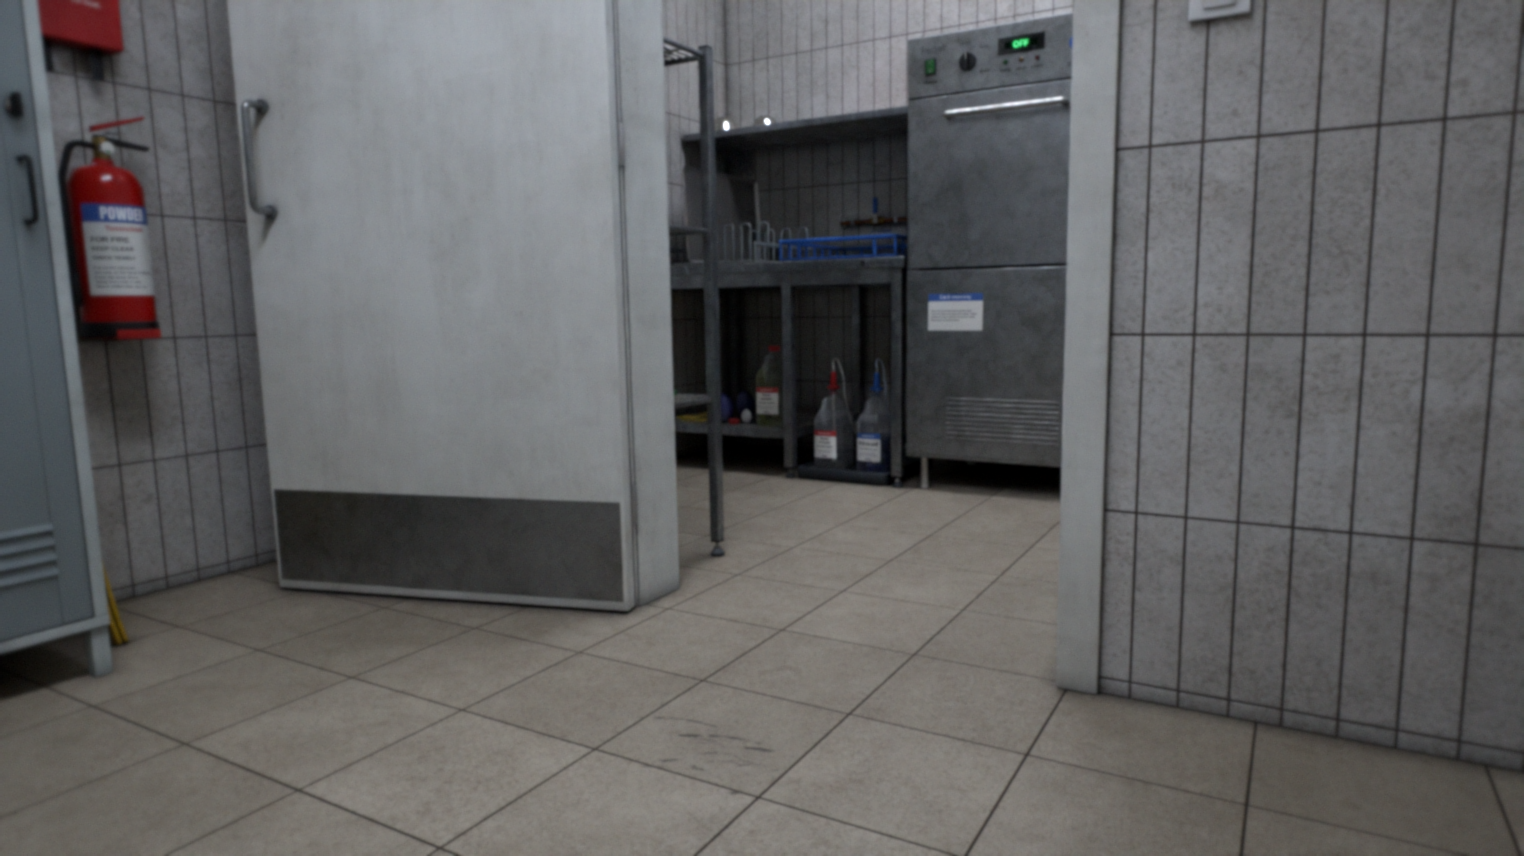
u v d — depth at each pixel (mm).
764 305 4454
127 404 2225
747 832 1210
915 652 1828
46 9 1991
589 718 1554
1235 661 1505
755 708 1583
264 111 2119
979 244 3180
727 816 1249
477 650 1873
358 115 2072
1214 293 1454
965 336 3245
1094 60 1488
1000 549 2577
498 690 1674
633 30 2000
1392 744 1408
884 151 4054
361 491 2203
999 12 3736
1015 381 3176
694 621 2026
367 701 1636
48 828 1245
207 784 1355
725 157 4236
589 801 1292
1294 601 1451
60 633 1698
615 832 1215
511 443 2089
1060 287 3062
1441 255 1303
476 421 2103
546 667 1778
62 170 1992
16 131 1601
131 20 2189
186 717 1582
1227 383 1460
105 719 1579
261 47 2108
